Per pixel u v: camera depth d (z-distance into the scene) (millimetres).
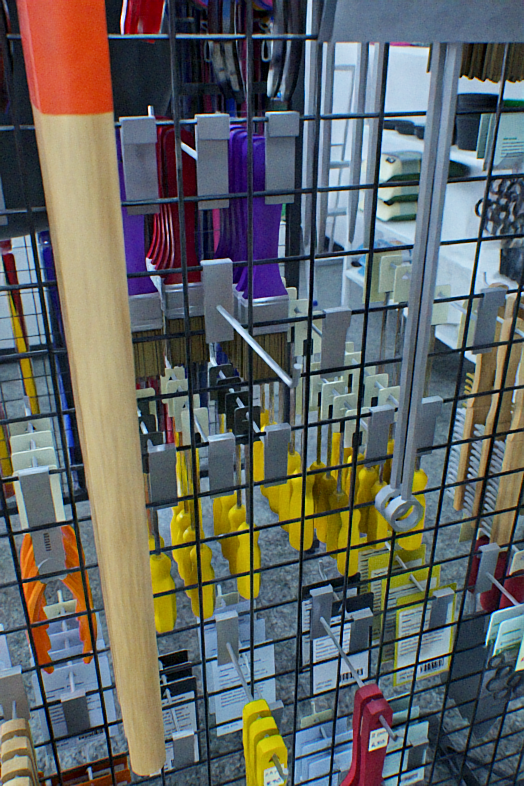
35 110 368
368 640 822
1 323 2829
